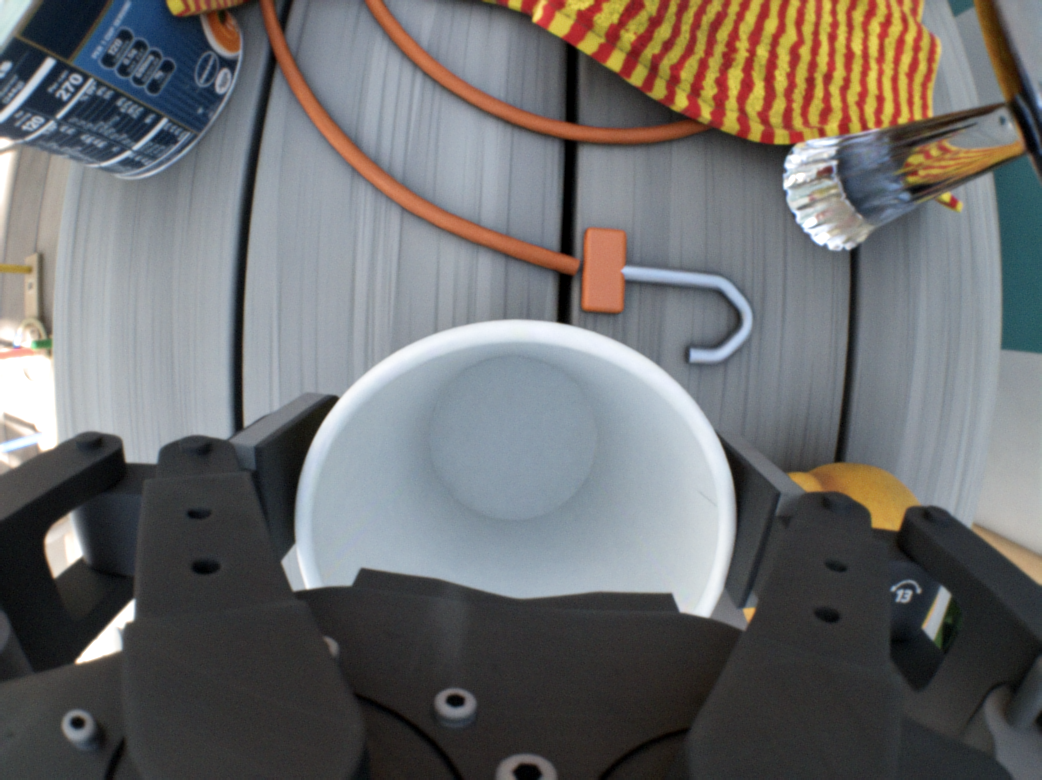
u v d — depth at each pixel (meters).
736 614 0.186
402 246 0.171
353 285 0.172
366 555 0.108
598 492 0.158
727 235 0.170
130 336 0.174
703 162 0.167
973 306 0.172
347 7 0.159
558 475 0.173
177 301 0.172
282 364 0.175
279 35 0.155
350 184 0.168
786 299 0.172
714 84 0.150
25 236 0.705
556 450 0.172
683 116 0.165
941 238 0.168
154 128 0.137
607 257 0.165
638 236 0.170
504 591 0.133
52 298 0.721
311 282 0.172
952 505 0.182
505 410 0.171
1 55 0.056
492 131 0.166
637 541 0.121
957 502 0.182
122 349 0.174
